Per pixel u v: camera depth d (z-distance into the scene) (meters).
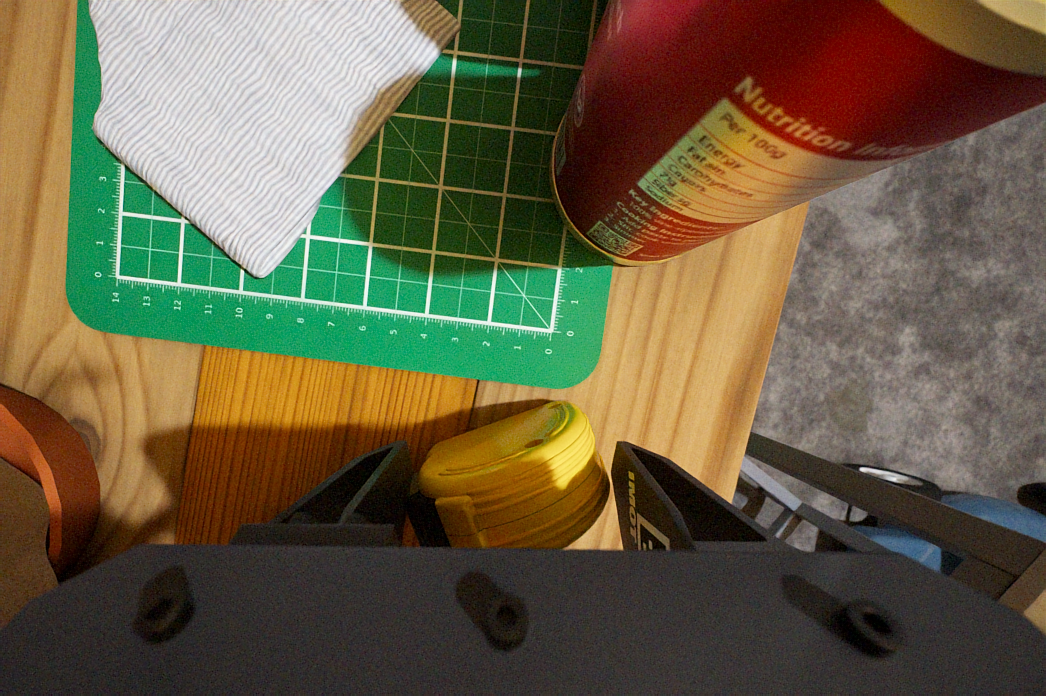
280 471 0.158
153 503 0.159
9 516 0.153
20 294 0.154
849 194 0.971
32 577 0.134
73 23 0.147
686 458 0.155
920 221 0.973
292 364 0.154
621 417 0.154
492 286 0.148
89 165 0.148
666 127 0.072
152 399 0.156
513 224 0.147
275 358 0.154
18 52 0.148
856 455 1.018
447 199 0.146
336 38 0.139
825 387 1.006
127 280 0.150
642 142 0.080
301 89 0.138
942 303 0.987
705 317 0.151
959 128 0.052
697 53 0.058
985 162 0.961
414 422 0.155
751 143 0.063
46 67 0.148
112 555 0.161
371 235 0.148
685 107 0.066
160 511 0.160
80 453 0.153
